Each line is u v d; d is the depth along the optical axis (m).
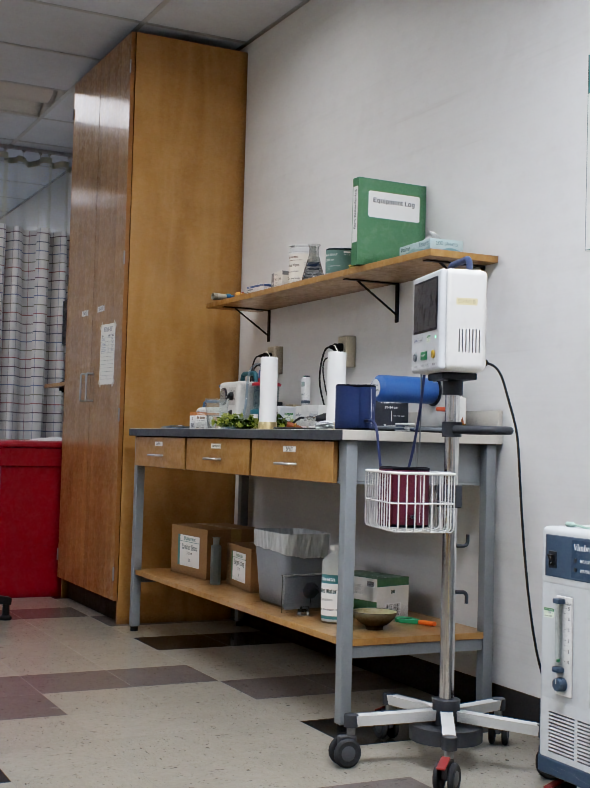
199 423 4.541
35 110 6.880
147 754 3.063
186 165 5.376
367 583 3.793
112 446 5.268
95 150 5.715
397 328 4.214
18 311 7.573
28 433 7.643
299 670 4.239
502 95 3.711
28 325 7.688
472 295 3.001
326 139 4.777
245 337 5.415
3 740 3.167
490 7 3.792
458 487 3.065
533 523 3.475
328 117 4.770
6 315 7.566
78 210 5.938
